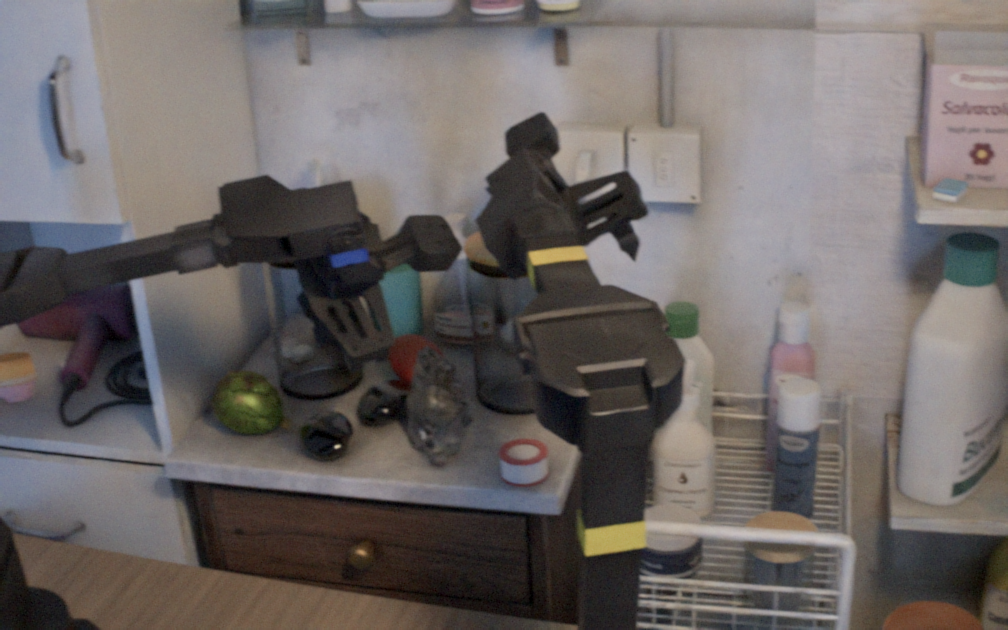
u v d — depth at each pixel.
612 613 0.926
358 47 1.549
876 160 1.462
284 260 1.067
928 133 1.263
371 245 1.096
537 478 1.301
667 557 1.334
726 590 1.713
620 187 1.211
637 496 0.863
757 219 1.524
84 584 1.372
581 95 1.513
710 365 1.504
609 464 0.843
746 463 1.661
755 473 1.538
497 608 1.389
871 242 1.504
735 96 1.470
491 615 1.299
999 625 1.577
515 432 1.400
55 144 1.298
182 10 1.416
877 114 1.440
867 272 1.519
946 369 1.320
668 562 1.336
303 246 1.054
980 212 1.223
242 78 1.581
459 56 1.526
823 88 1.444
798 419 1.378
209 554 1.454
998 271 1.481
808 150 1.475
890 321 1.537
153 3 1.351
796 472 1.405
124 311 1.682
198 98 1.468
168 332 1.426
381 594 1.418
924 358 1.333
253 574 1.452
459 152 1.577
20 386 1.559
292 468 1.353
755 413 1.629
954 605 1.573
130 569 1.396
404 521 1.364
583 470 0.859
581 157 1.478
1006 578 1.549
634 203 1.199
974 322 1.320
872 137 1.452
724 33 1.443
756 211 1.520
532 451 1.313
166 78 1.391
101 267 1.033
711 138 1.497
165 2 1.376
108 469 1.460
